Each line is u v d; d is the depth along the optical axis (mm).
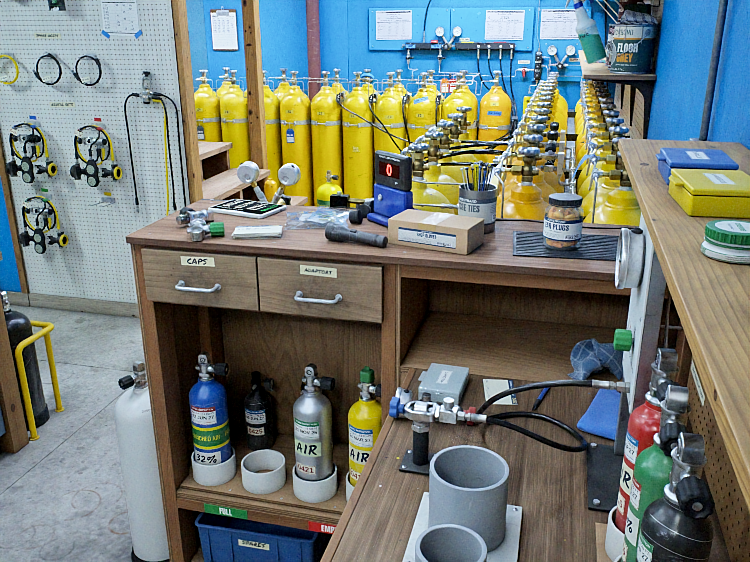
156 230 1960
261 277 1843
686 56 2219
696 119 1964
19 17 4020
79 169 4135
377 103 5229
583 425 1545
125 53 3933
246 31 4770
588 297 2063
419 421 1388
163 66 3902
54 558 2478
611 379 1776
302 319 2323
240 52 5912
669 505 862
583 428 1543
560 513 1296
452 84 5035
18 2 3991
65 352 4018
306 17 5578
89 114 4112
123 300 4485
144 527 2329
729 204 898
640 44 2911
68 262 4493
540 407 1650
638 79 2922
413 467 1421
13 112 4233
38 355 3983
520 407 1650
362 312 1804
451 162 2573
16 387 3051
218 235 1897
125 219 4285
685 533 846
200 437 2155
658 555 865
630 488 1115
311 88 5736
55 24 3980
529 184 2143
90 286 4512
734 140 1512
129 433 2212
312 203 5680
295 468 2169
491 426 1574
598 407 1610
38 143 4261
